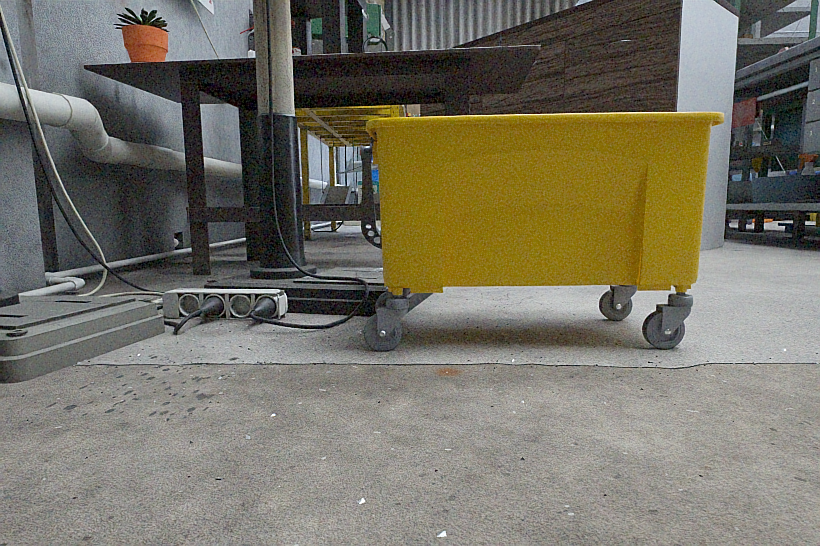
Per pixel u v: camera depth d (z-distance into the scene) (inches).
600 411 20.77
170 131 83.57
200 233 64.28
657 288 28.81
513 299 45.50
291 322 37.63
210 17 100.06
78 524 13.78
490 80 69.30
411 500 14.69
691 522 13.50
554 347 30.12
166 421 20.39
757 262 70.30
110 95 67.48
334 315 39.85
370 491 15.18
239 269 70.63
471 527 13.42
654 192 27.65
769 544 12.59
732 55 90.45
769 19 137.17
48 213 55.23
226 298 38.60
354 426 19.68
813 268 63.32
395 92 75.81
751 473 15.89
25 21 52.29
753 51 115.47
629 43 81.17
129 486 15.64
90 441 18.72
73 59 60.35
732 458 16.83
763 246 94.81
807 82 83.97
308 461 17.02
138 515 14.15
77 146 60.89
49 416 21.05
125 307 32.47
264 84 43.78
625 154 27.30
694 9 78.39
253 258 82.68
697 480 15.53
